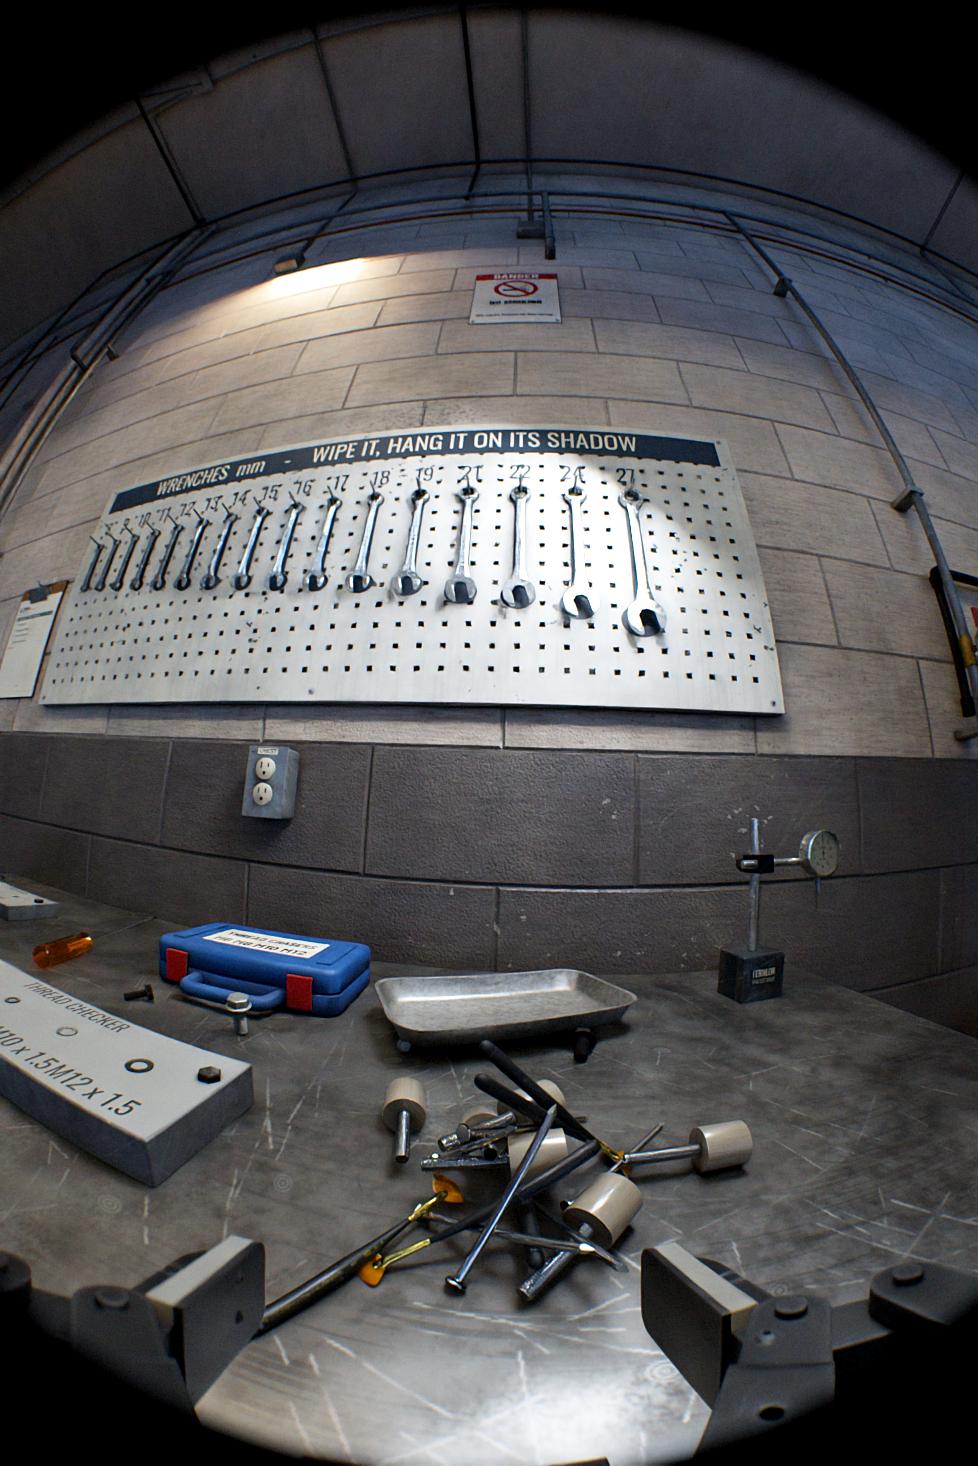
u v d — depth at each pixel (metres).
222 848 0.669
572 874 0.630
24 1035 0.163
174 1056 0.207
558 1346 0.075
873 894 0.585
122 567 0.784
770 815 0.627
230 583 0.735
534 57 0.688
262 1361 0.056
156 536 0.806
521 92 0.876
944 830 0.590
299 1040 0.321
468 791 0.665
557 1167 0.149
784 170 1.013
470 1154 0.185
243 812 0.635
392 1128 0.213
